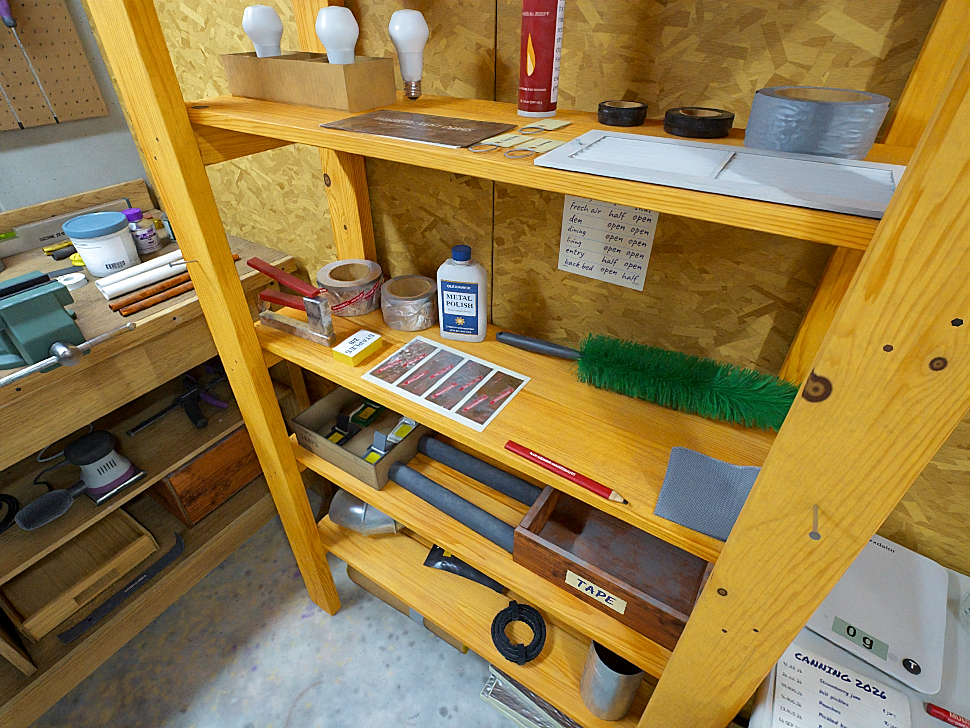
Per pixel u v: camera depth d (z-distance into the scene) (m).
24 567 1.025
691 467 0.662
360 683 1.297
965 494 0.698
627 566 0.871
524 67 0.612
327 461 1.078
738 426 0.733
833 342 0.353
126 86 0.677
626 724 0.966
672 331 0.820
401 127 0.577
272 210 1.252
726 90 0.620
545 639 1.069
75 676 1.186
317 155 1.069
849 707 0.599
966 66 0.256
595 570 0.778
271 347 0.908
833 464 0.396
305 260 1.281
